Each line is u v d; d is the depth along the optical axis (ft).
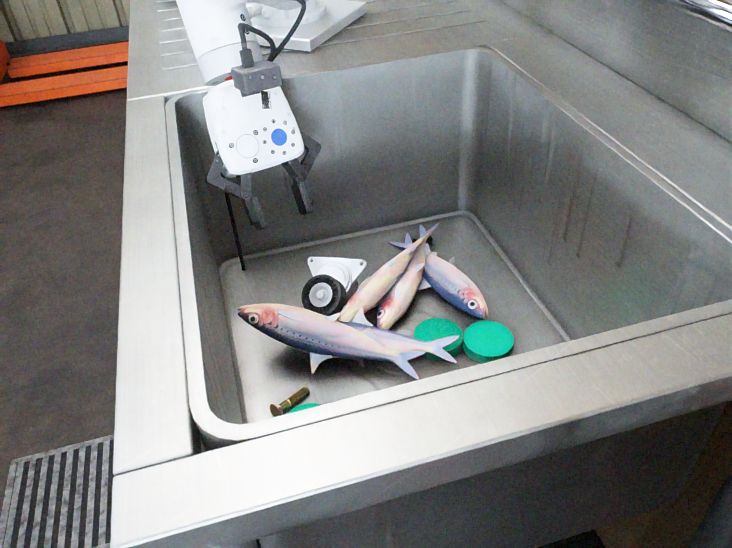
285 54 3.011
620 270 2.246
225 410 1.789
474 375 1.388
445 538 1.823
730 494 2.235
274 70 2.127
